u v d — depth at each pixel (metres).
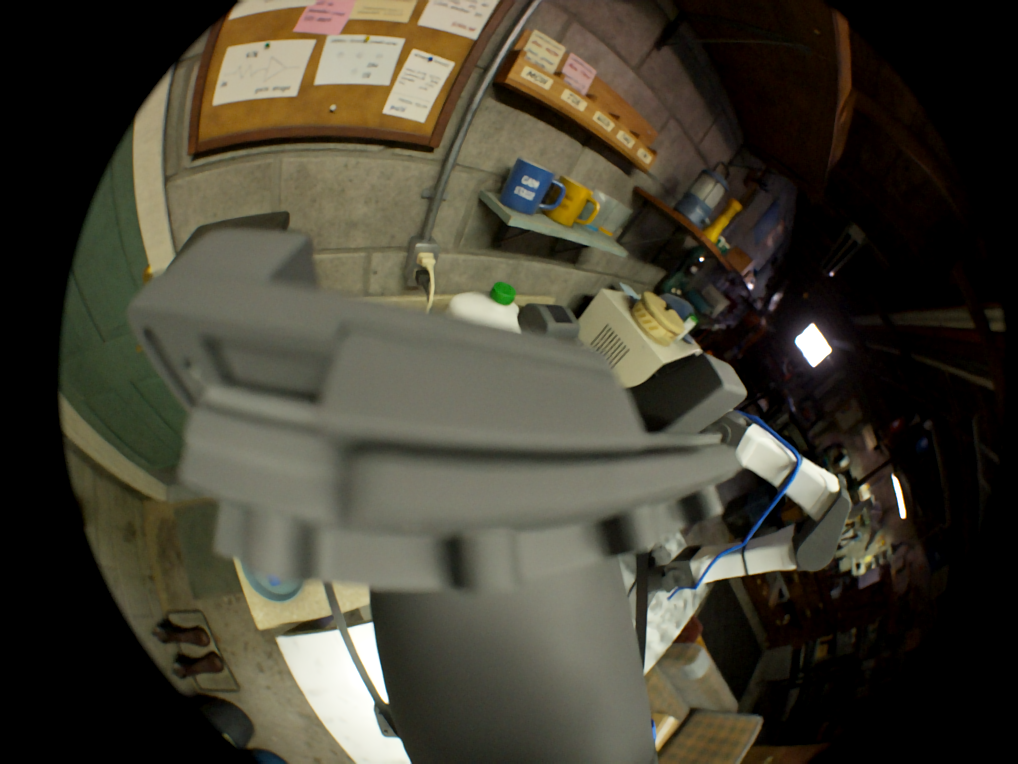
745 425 0.315
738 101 0.363
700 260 1.107
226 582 0.375
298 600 0.205
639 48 0.247
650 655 0.324
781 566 0.216
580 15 0.170
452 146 0.345
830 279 1.818
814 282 2.600
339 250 0.414
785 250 2.286
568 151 0.472
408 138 0.296
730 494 2.346
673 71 0.305
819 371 3.568
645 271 1.100
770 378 4.546
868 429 2.554
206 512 0.486
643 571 0.055
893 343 0.715
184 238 0.140
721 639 1.127
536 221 0.456
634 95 0.368
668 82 0.337
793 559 0.201
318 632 0.174
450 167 0.376
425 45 0.164
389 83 0.198
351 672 0.154
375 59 0.149
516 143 0.412
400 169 0.352
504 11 0.140
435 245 0.487
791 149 0.371
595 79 0.312
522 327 0.809
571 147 0.465
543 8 0.150
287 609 0.183
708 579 0.317
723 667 0.923
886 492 1.897
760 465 0.285
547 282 0.854
